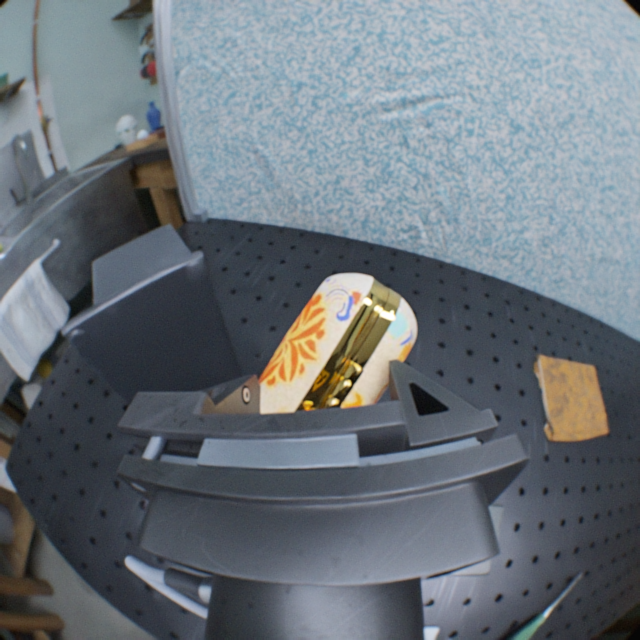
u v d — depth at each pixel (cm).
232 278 49.1
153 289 14.5
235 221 63.3
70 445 26.2
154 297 14.9
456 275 50.7
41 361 69.8
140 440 7.4
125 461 5.6
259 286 47.6
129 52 69.5
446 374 36.2
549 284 45.8
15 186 52.9
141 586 15.6
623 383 30.9
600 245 32.7
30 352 46.7
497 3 10.8
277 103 39.3
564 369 33.9
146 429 6.6
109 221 72.8
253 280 48.7
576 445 25.8
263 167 51.0
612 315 40.4
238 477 5.2
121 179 70.8
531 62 17.1
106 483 24.0
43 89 38.3
